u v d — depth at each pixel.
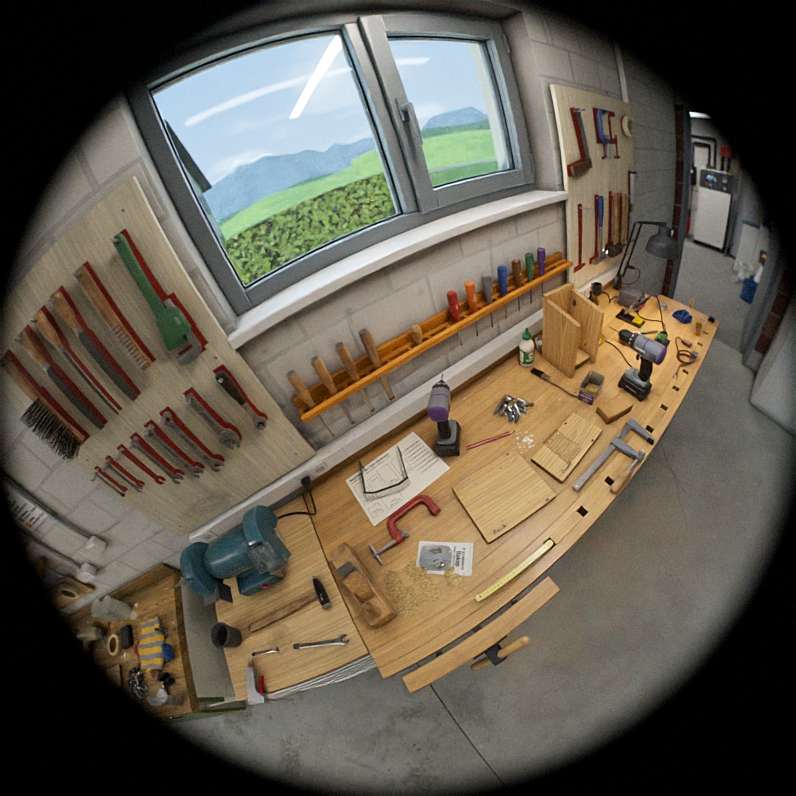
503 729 0.684
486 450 0.878
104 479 0.527
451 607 0.578
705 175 2.197
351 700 0.935
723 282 2.225
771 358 0.998
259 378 0.698
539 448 0.822
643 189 1.116
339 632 0.586
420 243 0.685
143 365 0.470
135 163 0.306
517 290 0.909
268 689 0.473
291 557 0.780
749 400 1.241
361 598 0.611
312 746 0.732
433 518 0.769
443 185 0.773
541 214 0.868
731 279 2.185
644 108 0.788
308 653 0.550
